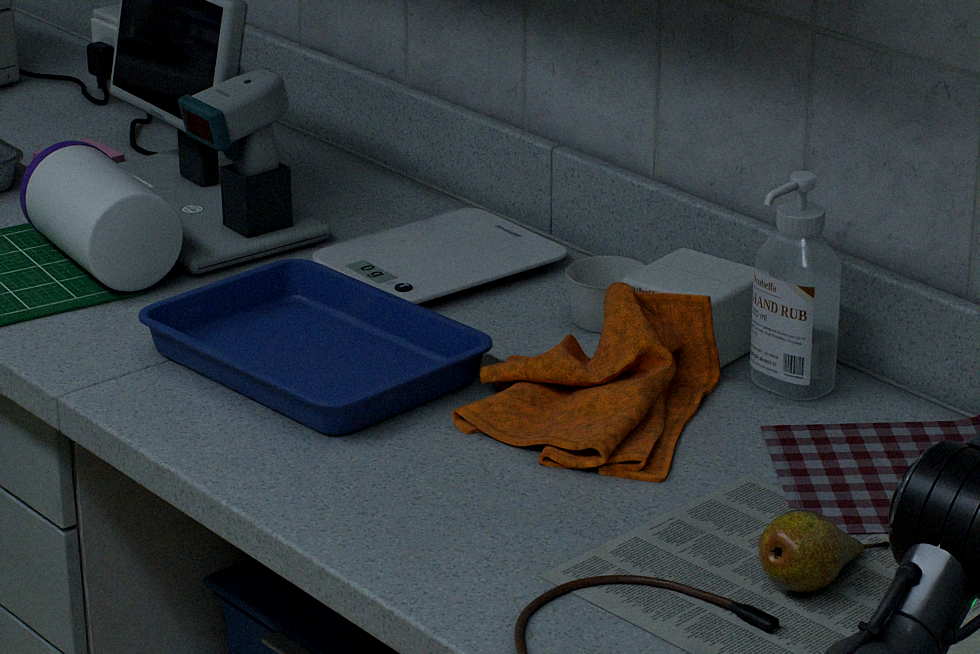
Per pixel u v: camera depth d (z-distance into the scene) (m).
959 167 2.144
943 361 2.189
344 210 2.660
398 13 2.727
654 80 2.425
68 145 2.527
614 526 2.000
